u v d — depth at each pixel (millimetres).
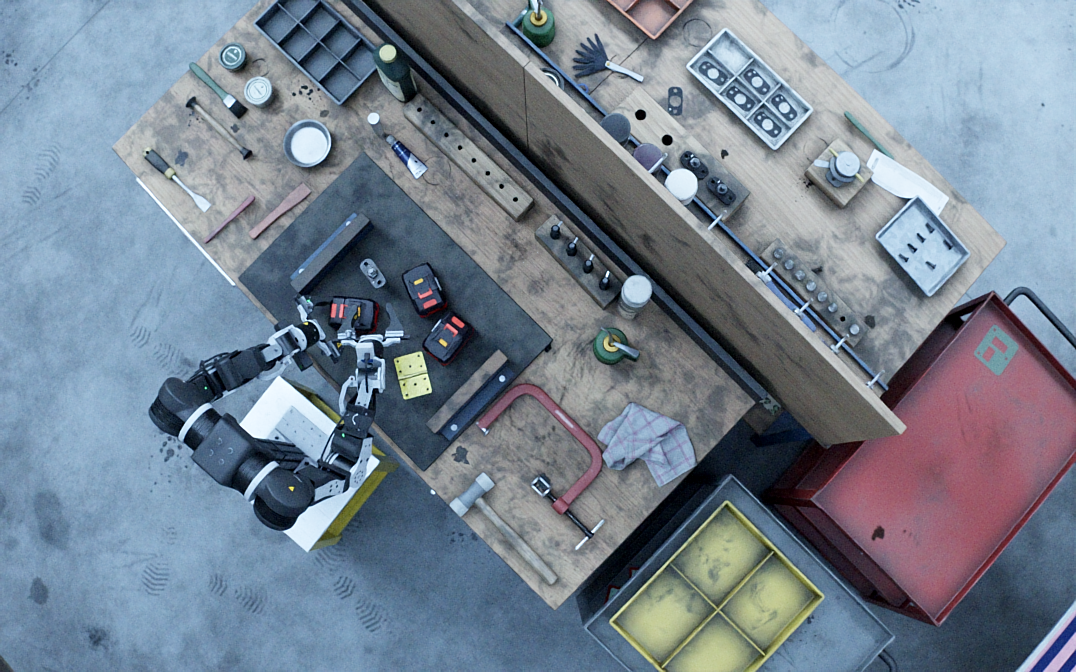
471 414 2794
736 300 2371
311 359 2830
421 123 2848
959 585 2804
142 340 3694
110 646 3559
